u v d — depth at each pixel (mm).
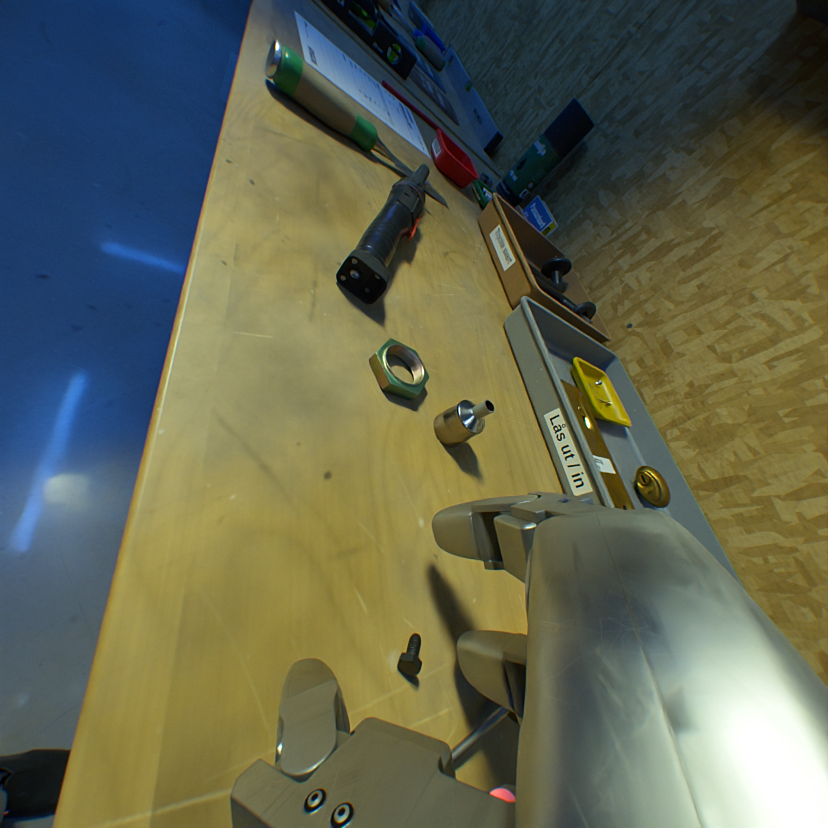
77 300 911
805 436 376
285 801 57
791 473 379
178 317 159
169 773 95
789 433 385
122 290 996
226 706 108
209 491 133
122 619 103
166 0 1860
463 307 356
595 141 655
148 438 130
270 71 302
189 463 133
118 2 1598
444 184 518
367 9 664
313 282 228
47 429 756
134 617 105
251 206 225
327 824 52
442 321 314
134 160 1237
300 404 178
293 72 305
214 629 115
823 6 410
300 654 127
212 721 105
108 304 955
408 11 1187
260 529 138
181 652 108
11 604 617
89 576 692
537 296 419
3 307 807
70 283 920
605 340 535
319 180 295
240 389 161
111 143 1209
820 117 413
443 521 153
